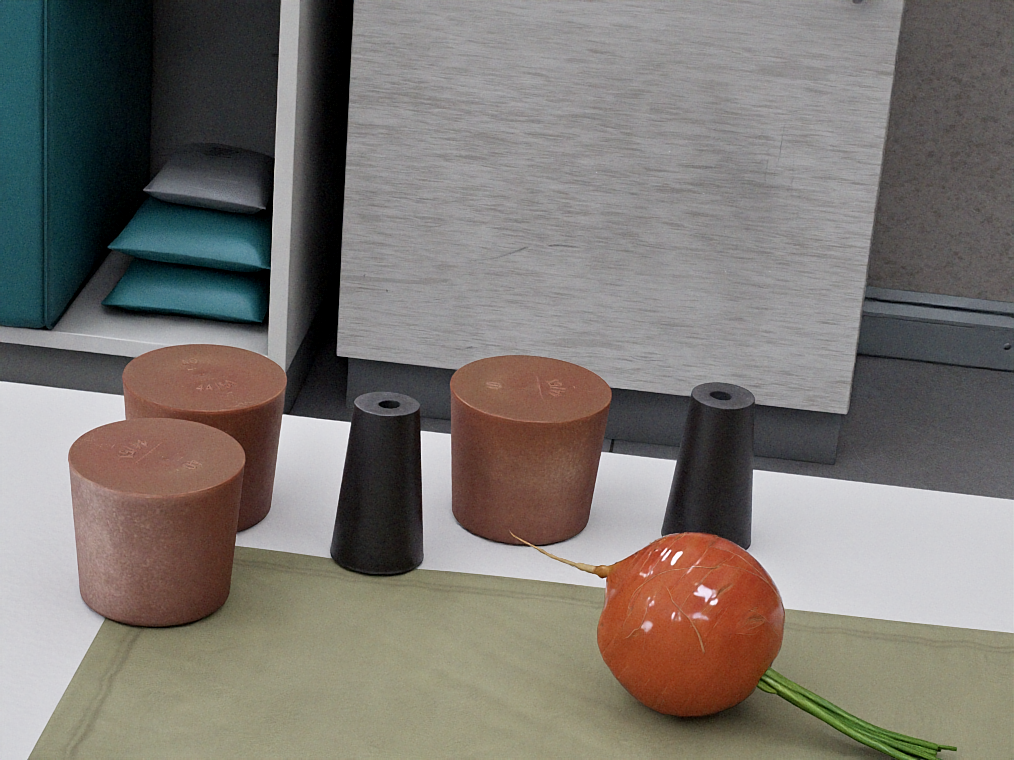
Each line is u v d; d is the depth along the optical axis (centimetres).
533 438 77.2
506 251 238.0
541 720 69.6
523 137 233.3
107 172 254.8
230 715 68.7
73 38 236.0
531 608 75.4
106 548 71.6
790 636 74.9
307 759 67.0
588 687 71.4
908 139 267.1
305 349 256.9
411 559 76.7
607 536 80.1
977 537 81.9
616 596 69.0
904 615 76.8
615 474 84.3
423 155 235.2
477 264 238.9
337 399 255.6
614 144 232.5
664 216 234.7
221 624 73.2
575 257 237.4
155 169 275.3
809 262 234.8
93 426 84.8
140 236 243.6
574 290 238.8
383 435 75.2
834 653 74.2
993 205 268.8
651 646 67.9
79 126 241.9
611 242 236.4
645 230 235.5
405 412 75.4
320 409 253.1
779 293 236.4
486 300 240.3
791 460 250.0
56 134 234.1
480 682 71.2
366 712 69.3
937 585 78.7
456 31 230.1
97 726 67.7
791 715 70.8
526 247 237.6
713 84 229.1
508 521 78.6
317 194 247.2
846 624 75.8
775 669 73.1
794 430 248.7
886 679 73.0
